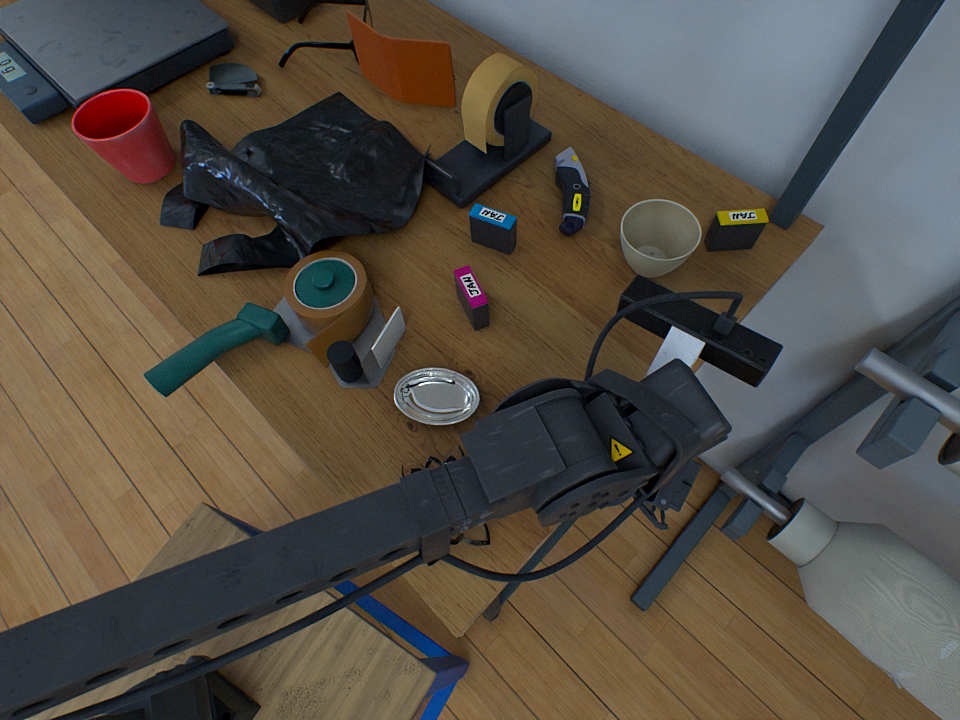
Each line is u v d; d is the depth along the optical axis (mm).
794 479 1278
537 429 318
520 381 674
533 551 581
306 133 897
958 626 810
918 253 736
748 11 691
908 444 561
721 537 1437
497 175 818
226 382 1693
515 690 1287
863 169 716
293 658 711
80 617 252
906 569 846
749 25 701
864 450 605
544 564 1416
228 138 898
